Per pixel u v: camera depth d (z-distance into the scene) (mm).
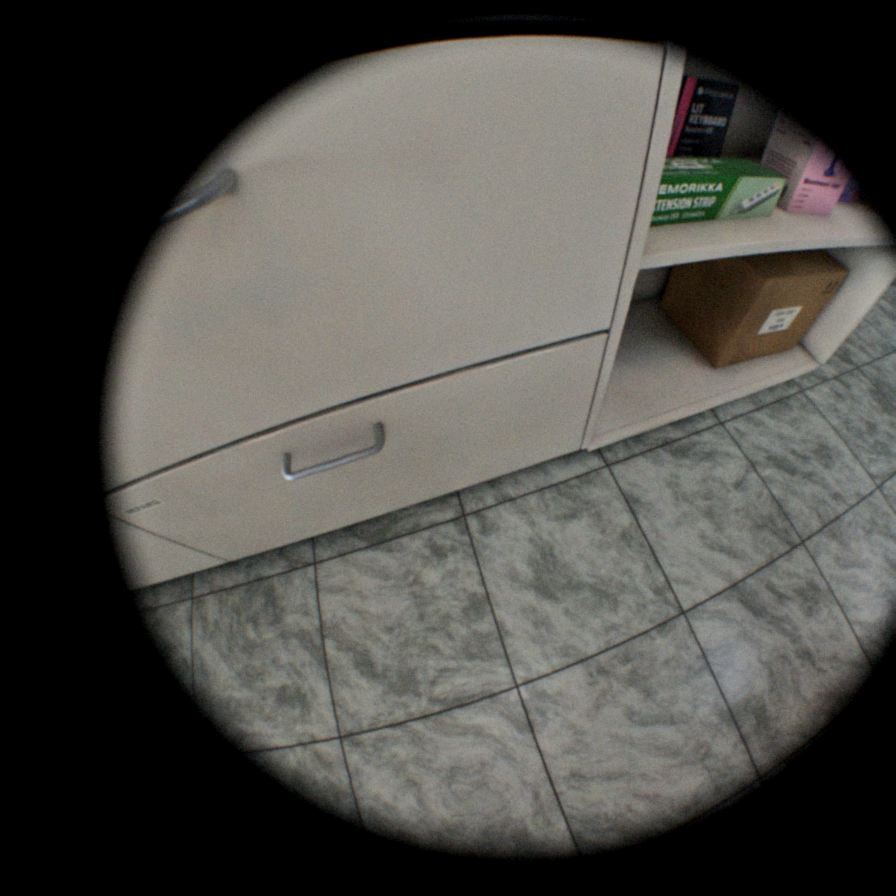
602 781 431
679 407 698
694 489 701
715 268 649
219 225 166
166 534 393
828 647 507
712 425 787
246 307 217
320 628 565
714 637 543
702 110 432
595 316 363
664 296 851
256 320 229
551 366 410
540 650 549
